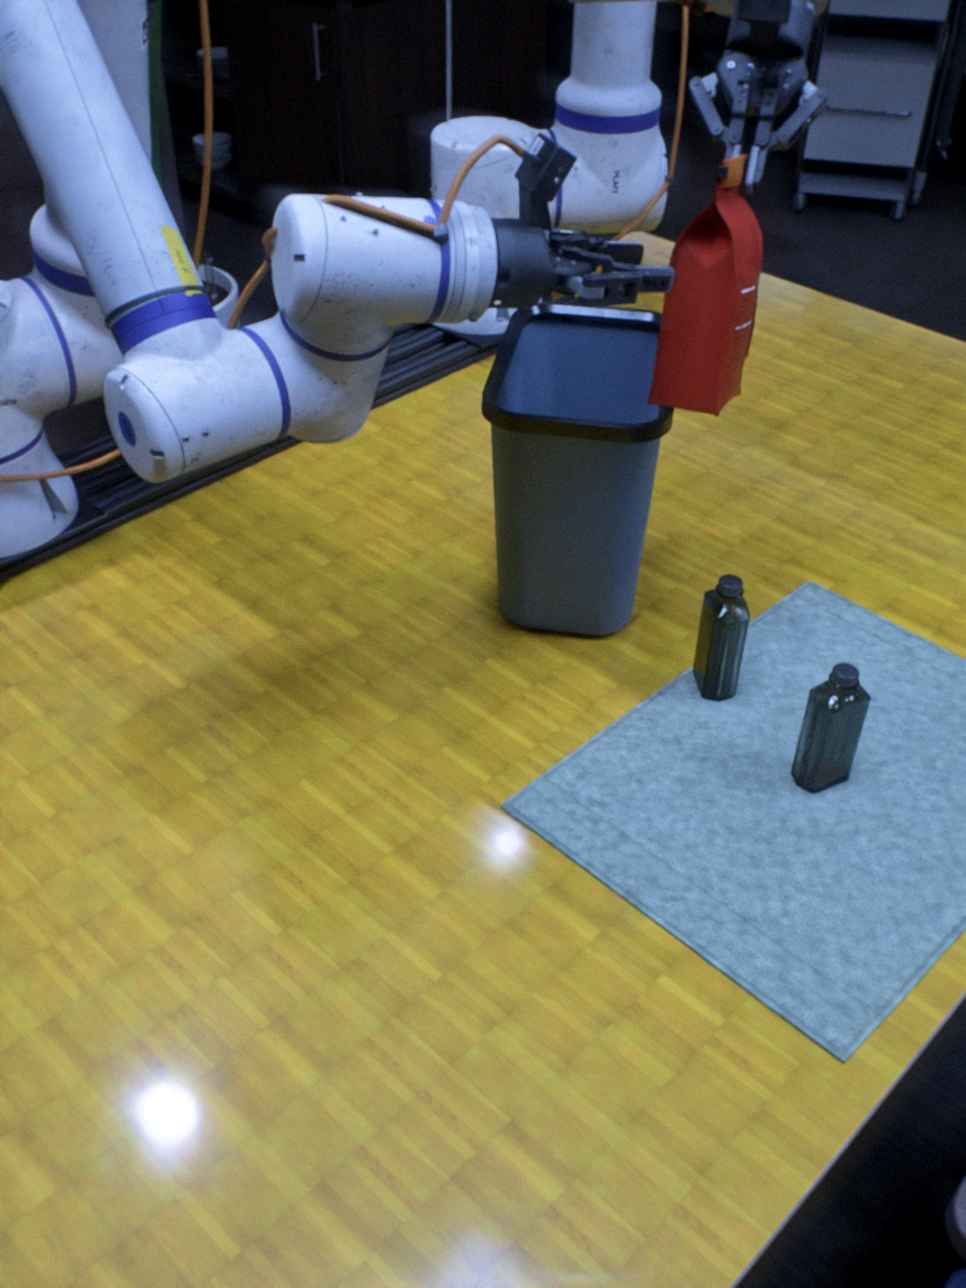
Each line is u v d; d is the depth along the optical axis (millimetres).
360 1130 959
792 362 1985
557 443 1253
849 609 1474
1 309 1369
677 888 1143
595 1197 919
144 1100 977
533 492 1300
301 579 1517
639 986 1065
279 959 1083
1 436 1424
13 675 1373
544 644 1424
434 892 1142
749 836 1194
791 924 1112
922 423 1835
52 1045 1014
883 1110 1910
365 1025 1032
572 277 1052
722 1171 936
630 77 1798
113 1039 1019
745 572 1538
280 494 1666
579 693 1359
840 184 4835
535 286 1052
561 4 5966
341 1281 870
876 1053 1015
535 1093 985
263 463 1728
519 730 1312
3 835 1190
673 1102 980
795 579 1527
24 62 982
